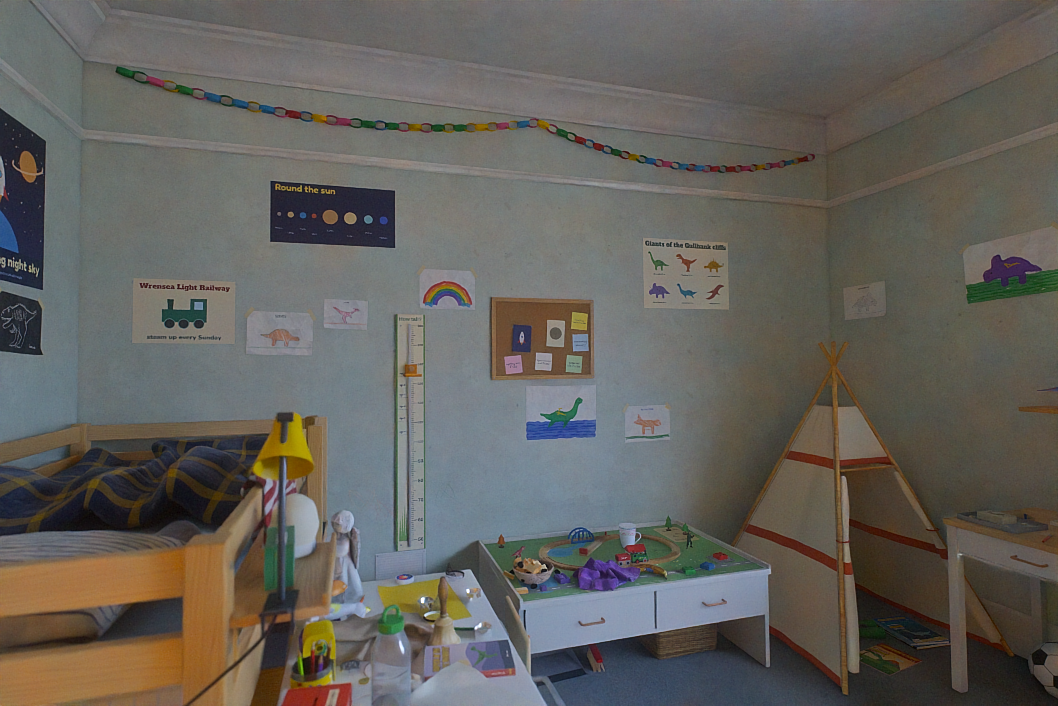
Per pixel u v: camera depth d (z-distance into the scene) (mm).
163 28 2491
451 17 2486
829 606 2547
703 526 3370
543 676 1227
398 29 2572
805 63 2897
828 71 2979
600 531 3133
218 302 2635
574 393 3150
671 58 2838
